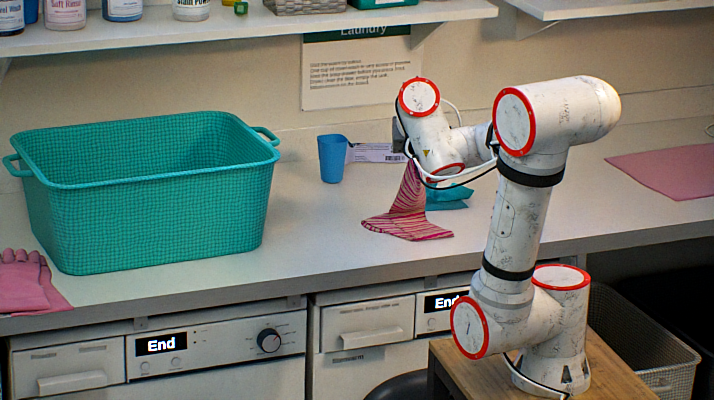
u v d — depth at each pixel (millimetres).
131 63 3690
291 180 3788
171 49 3715
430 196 3677
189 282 3241
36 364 3162
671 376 3875
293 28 3544
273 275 3282
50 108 3655
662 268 4452
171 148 3577
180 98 3763
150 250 3289
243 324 3303
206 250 3342
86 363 3201
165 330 3243
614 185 3809
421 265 3381
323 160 3753
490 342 2958
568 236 3512
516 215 2858
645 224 3587
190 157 3600
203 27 3496
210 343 3289
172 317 3238
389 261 3362
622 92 4211
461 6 3716
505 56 4046
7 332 3086
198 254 3339
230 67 3783
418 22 3651
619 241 3550
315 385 3423
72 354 3183
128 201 3219
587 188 3786
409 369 3498
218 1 3704
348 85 3905
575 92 2784
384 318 3424
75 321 3131
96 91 3682
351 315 3391
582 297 3046
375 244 3444
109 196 3197
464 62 4009
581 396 3090
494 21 4002
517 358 3133
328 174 3762
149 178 3205
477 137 3161
